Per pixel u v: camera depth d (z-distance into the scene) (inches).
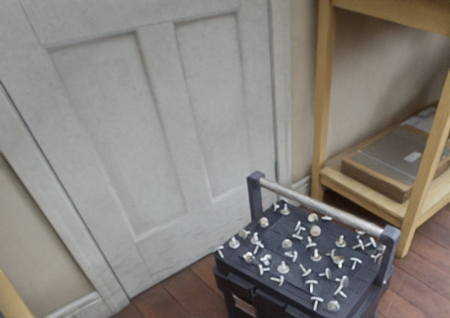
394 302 53.88
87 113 35.25
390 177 57.03
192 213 51.49
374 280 39.06
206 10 37.44
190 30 37.72
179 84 39.78
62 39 30.54
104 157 38.79
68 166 36.42
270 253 40.47
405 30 62.40
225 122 46.99
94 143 37.34
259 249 40.83
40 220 37.40
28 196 35.36
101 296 47.51
